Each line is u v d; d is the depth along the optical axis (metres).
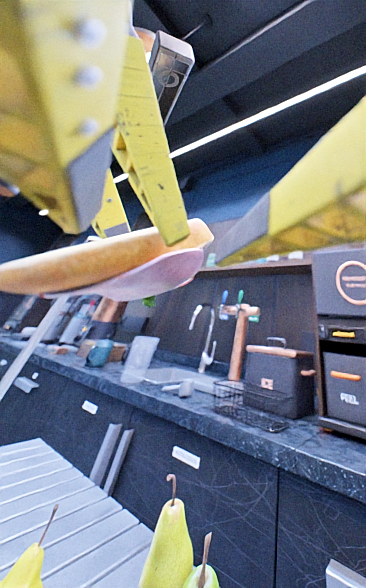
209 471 0.553
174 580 0.255
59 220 0.064
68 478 0.455
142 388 0.812
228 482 0.523
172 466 0.598
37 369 1.170
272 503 0.468
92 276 0.075
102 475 0.669
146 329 1.774
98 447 0.735
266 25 1.565
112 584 0.282
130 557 0.320
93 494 0.422
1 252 4.015
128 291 0.100
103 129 0.051
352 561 0.382
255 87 2.095
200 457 0.580
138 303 2.027
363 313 0.708
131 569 0.301
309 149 2.228
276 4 1.559
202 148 2.868
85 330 1.551
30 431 0.924
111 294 0.102
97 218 0.161
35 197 0.053
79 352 1.332
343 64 1.849
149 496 0.582
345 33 1.664
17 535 0.330
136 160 0.092
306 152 2.221
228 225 2.081
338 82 1.580
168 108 0.214
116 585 0.281
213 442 0.587
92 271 0.074
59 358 1.184
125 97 0.095
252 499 0.486
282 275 1.473
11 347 1.425
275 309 1.347
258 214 0.072
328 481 0.439
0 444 0.962
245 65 1.642
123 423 0.744
